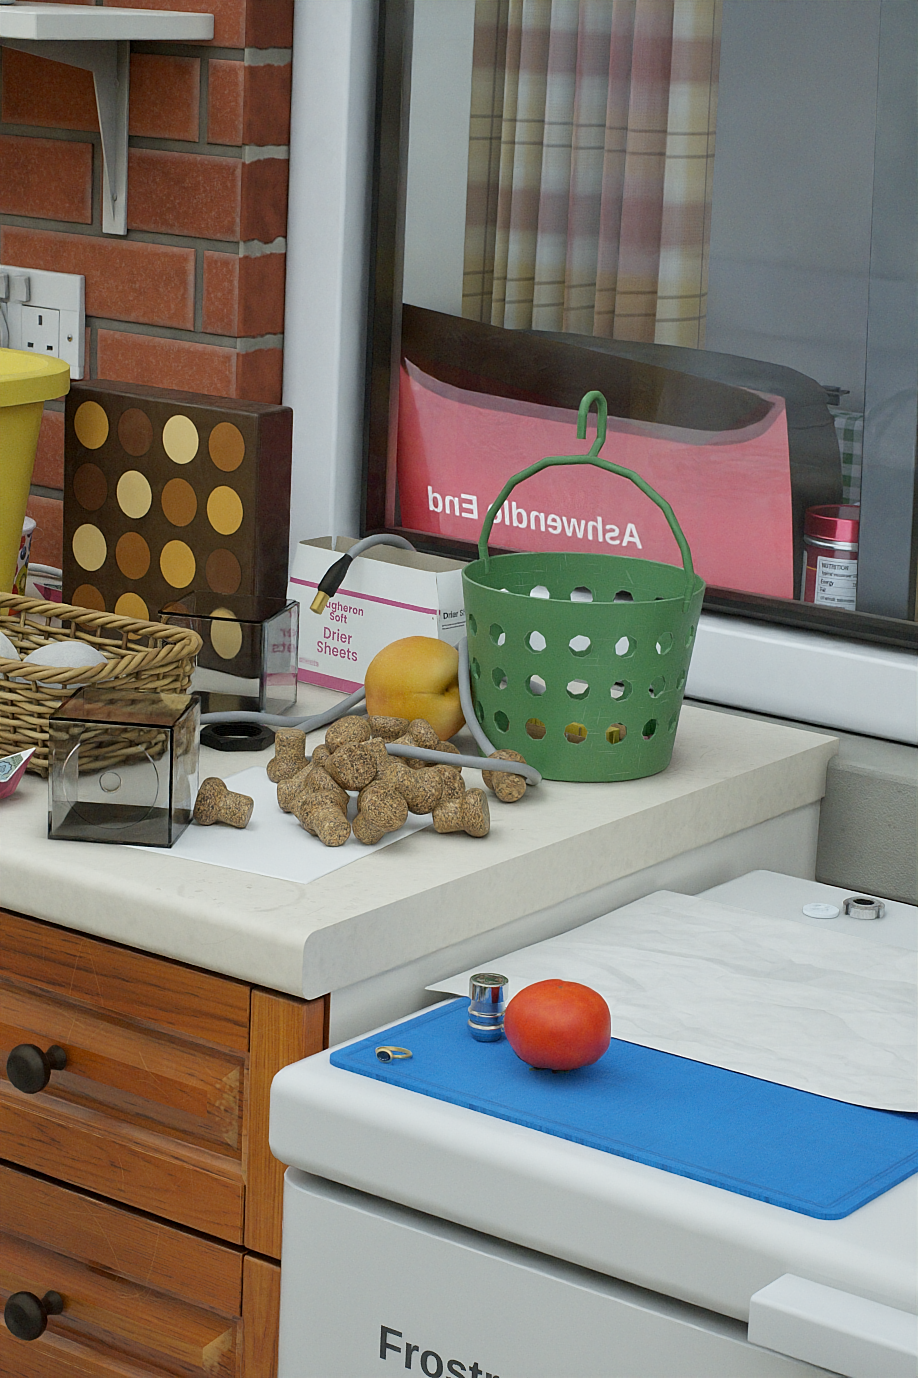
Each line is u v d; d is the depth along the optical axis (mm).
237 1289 1767
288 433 2226
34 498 2585
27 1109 1848
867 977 1831
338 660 2211
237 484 2214
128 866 1785
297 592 2229
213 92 2394
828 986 1812
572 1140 1563
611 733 2030
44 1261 1871
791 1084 1643
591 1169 1534
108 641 2073
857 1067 1673
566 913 1903
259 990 1719
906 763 2139
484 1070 1647
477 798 1863
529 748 2006
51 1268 1867
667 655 1997
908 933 1921
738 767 2062
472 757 1927
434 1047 1677
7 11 2239
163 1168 1787
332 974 1707
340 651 2209
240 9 2364
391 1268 1621
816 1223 1477
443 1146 1581
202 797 1858
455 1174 1578
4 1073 1867
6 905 1816
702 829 2017
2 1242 1892
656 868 1983
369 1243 1627
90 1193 1835
